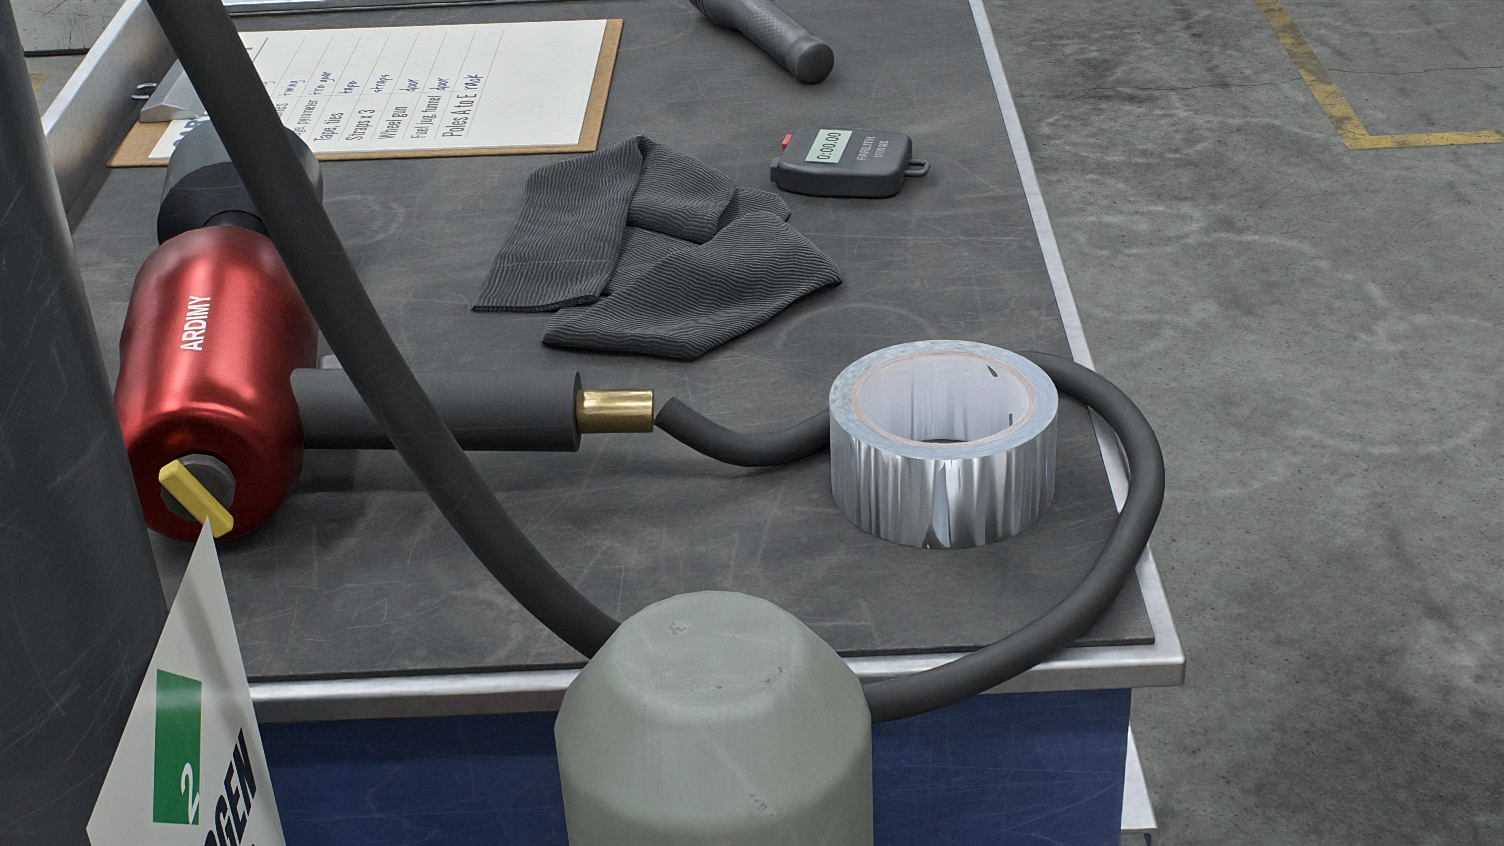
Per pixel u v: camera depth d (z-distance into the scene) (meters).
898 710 0.761
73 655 0.556
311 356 0.966
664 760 0.580
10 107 0.512
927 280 1.094
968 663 0.785
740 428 0.975
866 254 1.124
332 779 0.861
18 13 4.031
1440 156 3.386
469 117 1.303
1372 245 3.126
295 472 0.894
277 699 0.824
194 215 1.062
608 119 1.302
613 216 1.150
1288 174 3.354
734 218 1.162
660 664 0.596
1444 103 3.569
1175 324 2.945
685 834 0.579
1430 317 2.928
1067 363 0.981
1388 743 2.157
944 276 1.097
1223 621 2.349
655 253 1.127
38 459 0.530
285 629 0.855
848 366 0.926
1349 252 3.110
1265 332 2.913
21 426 0.521
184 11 0.477
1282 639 2.315
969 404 0.943
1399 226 3.176
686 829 0.578
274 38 1.442
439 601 0.867
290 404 0.896
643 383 1.015
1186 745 2.170
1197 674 2.269
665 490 0.932
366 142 1.276
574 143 1.261
